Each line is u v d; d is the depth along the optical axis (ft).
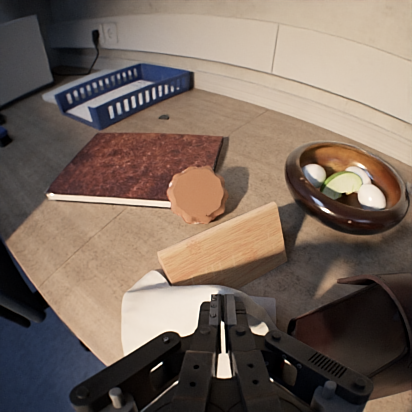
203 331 0.381
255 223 0.955
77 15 2.305
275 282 1.035
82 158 1.311
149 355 0.314
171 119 1.845
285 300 0.987
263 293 0.994
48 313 2.781
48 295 0.804
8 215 1.006
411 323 0.390
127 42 2.188
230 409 0.251
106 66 2.695
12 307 0.979
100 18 2.065
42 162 1.331
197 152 1.469
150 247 1.051
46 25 2.488
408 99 1.500
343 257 1.170
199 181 1.136
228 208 1.273
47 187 1.188
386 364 0.428
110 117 1.657
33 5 2.084
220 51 1.887
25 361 2.259
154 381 0.333
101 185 1.175
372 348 0.489
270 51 1.718
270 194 1.387
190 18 1.751
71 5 2.206
